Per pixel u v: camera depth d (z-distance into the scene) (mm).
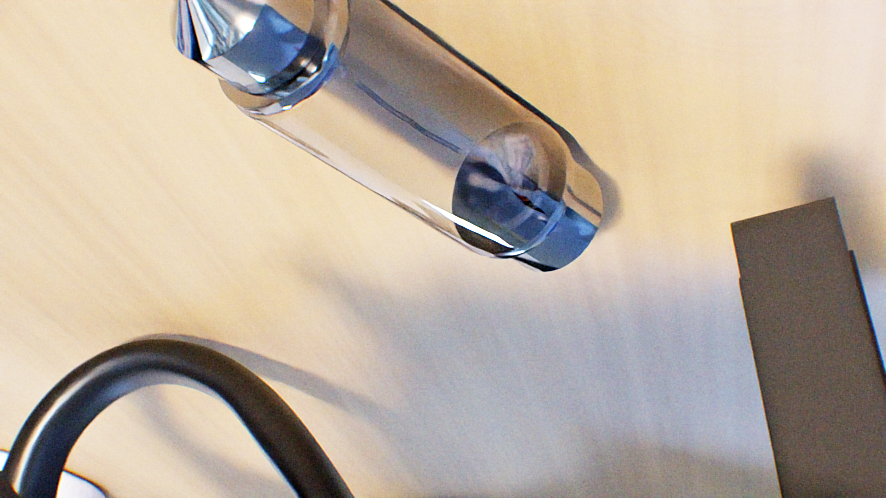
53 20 110
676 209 118
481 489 224
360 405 193
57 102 123
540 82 103
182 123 122
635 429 178
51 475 179
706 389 159
